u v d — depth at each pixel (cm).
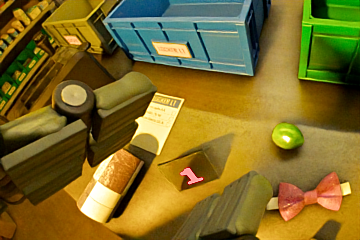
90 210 27.4
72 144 5.0
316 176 28.8
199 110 46.0
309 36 33.7
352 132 31.6
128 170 34.0
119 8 57.6
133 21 48.4
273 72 47.4
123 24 52.9
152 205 32.7
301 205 24.9
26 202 111.4
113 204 30.2
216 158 37.0
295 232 23.3
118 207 33.3
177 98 49.8
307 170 30.2
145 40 54.6
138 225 30.0
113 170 32.8
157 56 57.0
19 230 90.5
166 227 29.0
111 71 64.7
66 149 5.0
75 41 73.5
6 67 165.0
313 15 54.6
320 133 34.0
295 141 31.2
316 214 24.2
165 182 35.8
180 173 31.9
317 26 32.6
